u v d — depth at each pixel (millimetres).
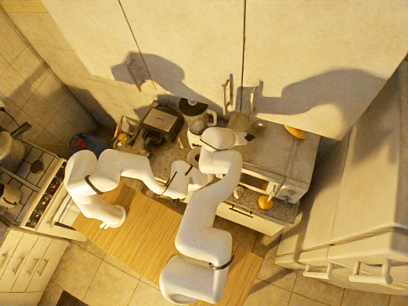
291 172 1040
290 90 664
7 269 1424
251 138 884
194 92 857
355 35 448
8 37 1456
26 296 1636
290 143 1103
